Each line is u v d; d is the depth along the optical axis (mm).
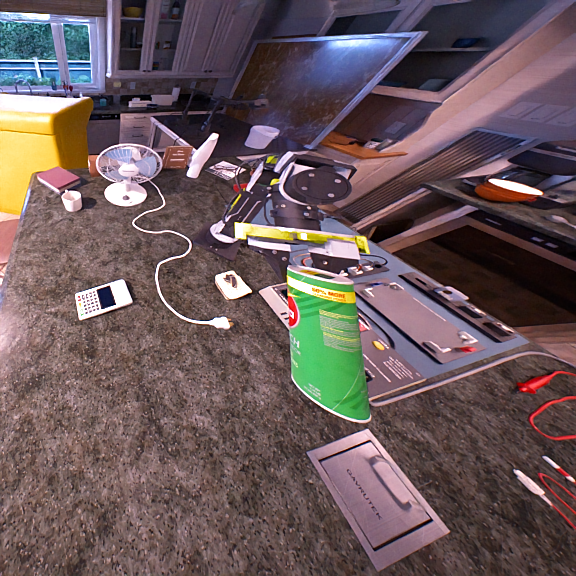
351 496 324
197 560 282
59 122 1113
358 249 306
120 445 363
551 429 388
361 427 386
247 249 732
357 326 238
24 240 749
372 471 344
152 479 335
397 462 353
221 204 948
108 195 968
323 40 1482
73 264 668
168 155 1134
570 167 886
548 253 876
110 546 289
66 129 1250
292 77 1730
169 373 446
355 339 232
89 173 1166
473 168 1312
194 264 676
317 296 252
